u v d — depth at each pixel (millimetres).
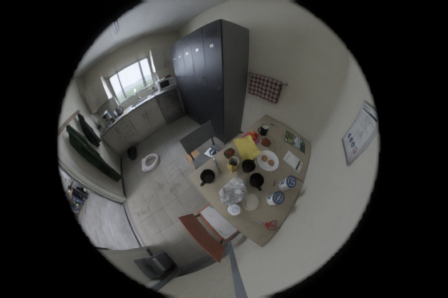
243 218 439
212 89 1063
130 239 451
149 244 540
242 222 422
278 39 393
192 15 447
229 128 1537
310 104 627
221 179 623
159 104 1755
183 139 825
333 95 322
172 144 1828
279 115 1058
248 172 602
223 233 554
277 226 359
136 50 759
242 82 1070
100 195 451
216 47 589
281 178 581
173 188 1244
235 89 1071
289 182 446
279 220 384
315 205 224
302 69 467
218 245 377
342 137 212
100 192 458
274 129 930
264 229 367
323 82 354
